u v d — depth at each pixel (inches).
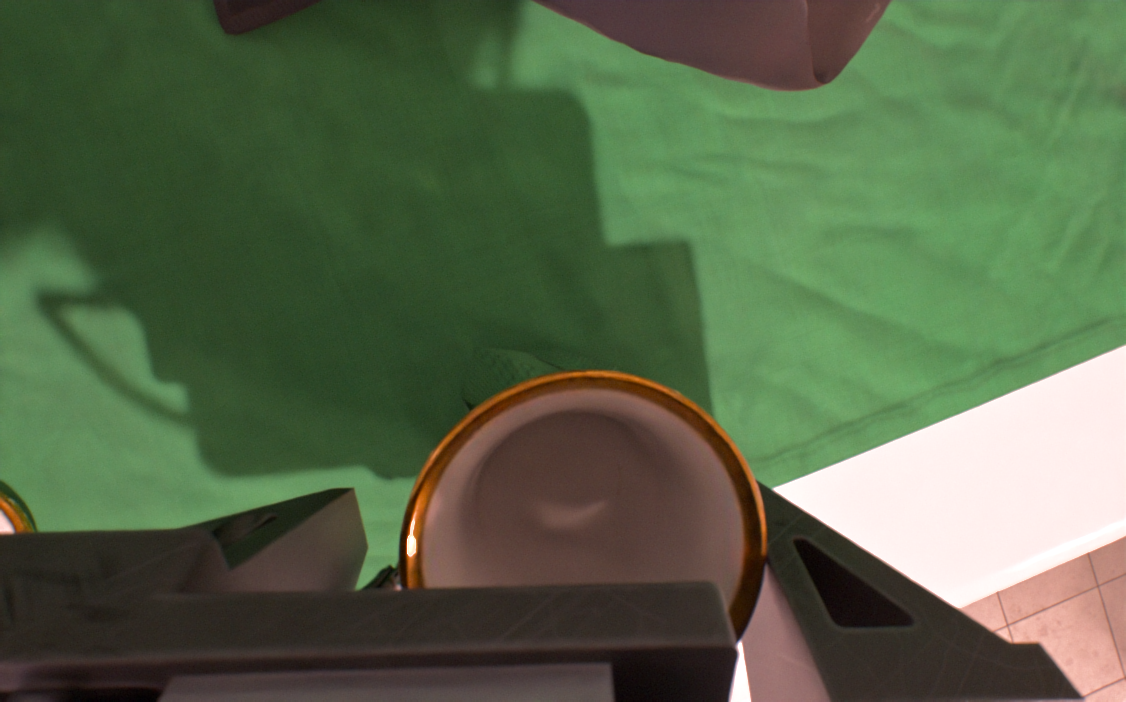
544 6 5.61
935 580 6.77
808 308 6.42
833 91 6.32
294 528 3.40
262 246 5.83
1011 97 6.53
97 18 5.58
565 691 2.04
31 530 5.66
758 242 6.32
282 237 5.84
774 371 6.41
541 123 6.03
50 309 5.67
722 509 3.89
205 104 5.71
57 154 5.60
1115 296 6.78
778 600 3.58
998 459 6.77
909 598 3.43
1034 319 6.69
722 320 6.33
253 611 2.22
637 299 6.21
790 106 6.28
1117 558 44.82
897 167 6.44
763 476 6.46
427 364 6.03
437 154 5.95
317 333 5.92
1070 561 44.44
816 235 6.39
